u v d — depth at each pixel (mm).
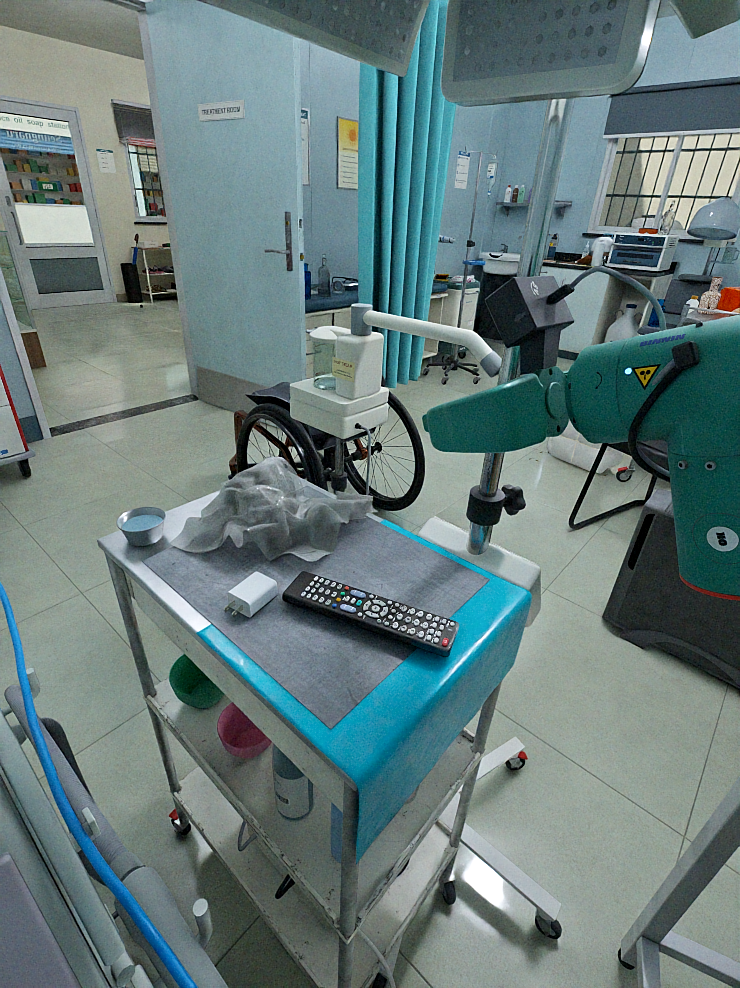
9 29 5022
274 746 782
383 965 769
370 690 490
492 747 1296
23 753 247
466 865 1058
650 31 363
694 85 3996
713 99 3978
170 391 3629
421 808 709
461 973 907
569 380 386
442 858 914
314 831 677
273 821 686
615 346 363
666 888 802
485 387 4032
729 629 1433
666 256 4238
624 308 4920
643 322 4389
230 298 2900
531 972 912
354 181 3830
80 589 1755
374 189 2421
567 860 1074
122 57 5796
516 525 2239
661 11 3914
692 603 1480
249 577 595
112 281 6565
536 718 1377
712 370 306
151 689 843
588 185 4776
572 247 5057
